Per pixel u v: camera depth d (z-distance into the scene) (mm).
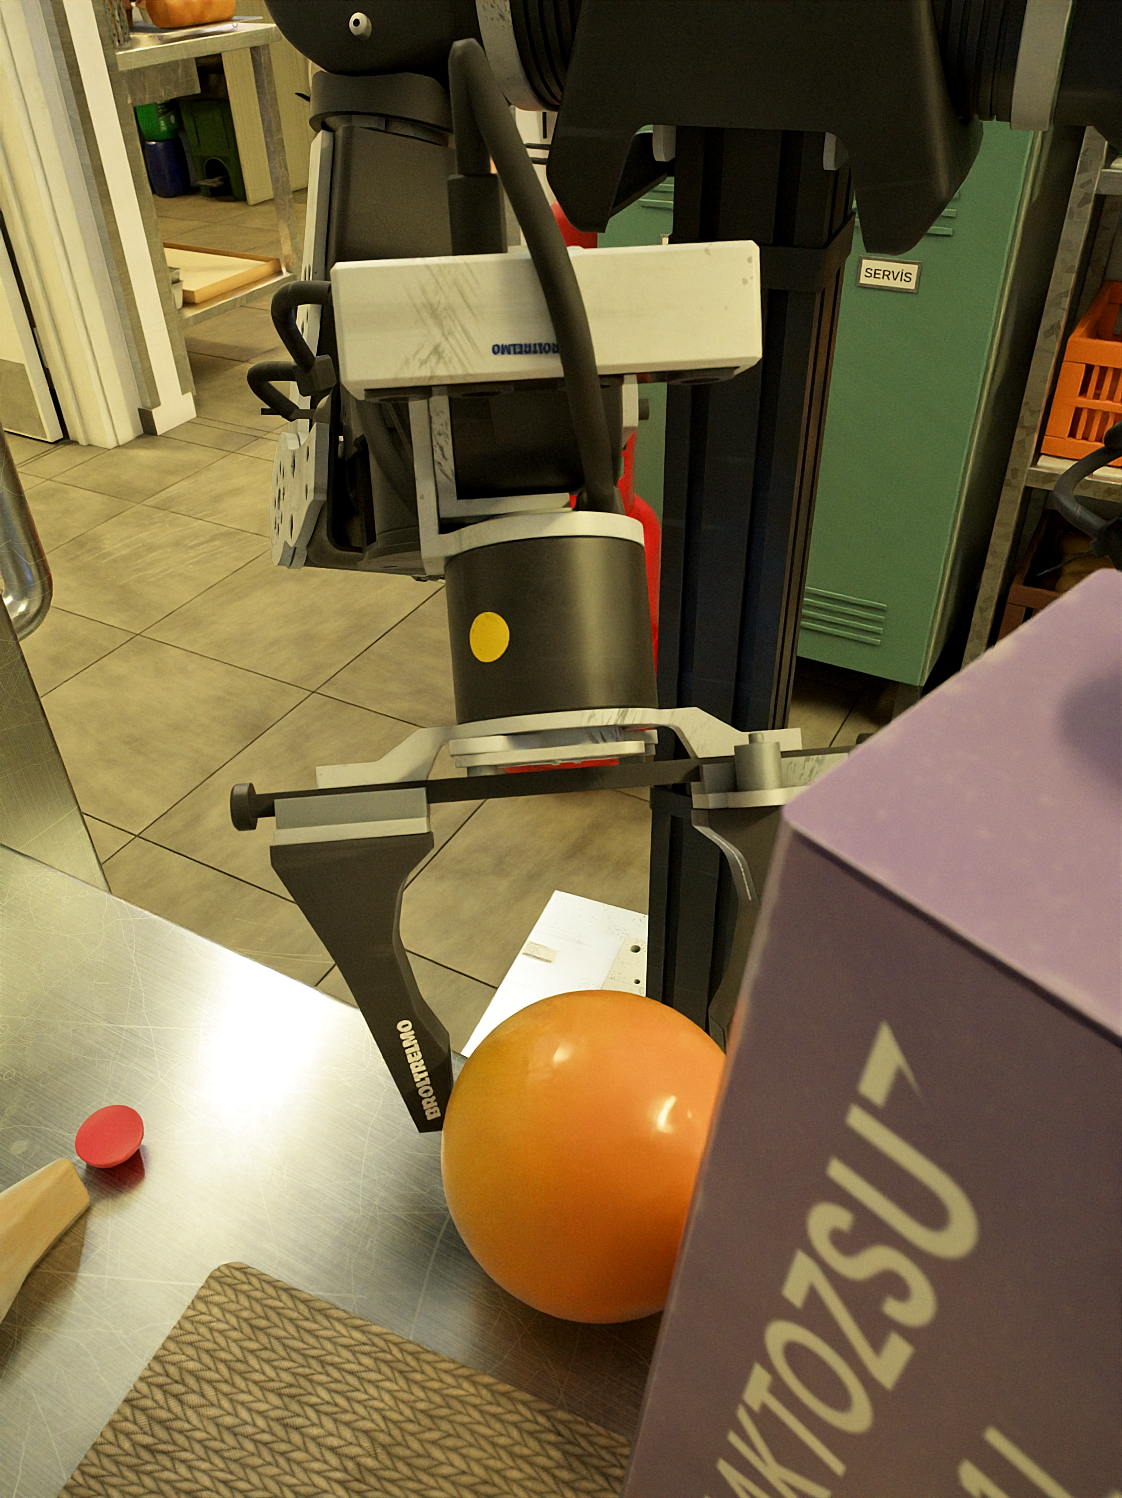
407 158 454
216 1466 270
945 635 1936
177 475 2915
